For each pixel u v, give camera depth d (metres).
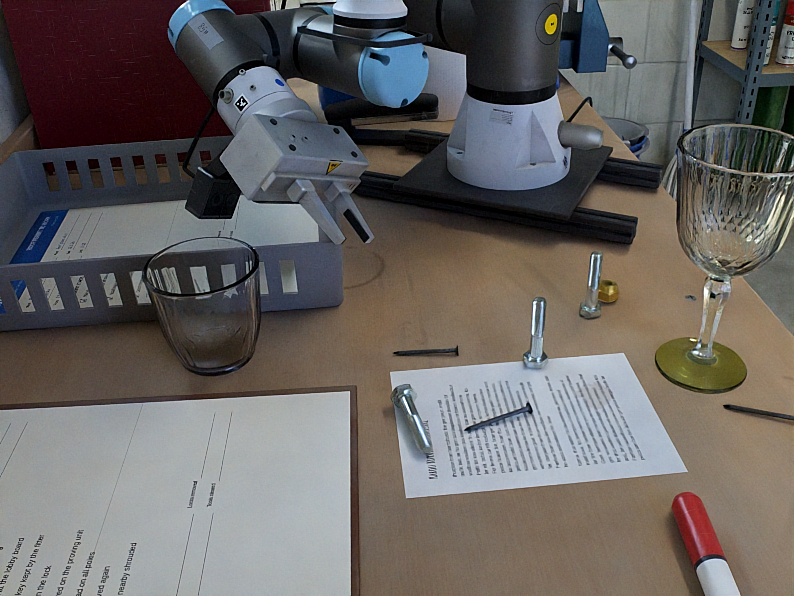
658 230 0.754
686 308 0.640
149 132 0.906
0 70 0.872
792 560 0.427
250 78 0.646
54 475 0.498
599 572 0.427
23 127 0.895
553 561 0.434
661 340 0.604
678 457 0.498
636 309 0.641
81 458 0.511
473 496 0.477
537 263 0.709
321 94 1.048
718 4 2.634
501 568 0.432
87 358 0.611
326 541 0.447
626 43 2.684
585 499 0.472
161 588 0.423
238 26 0.673
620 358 0.587
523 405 0.546
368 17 0.628
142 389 0.576
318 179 0.640
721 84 2.792
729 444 0.506
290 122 0.633
